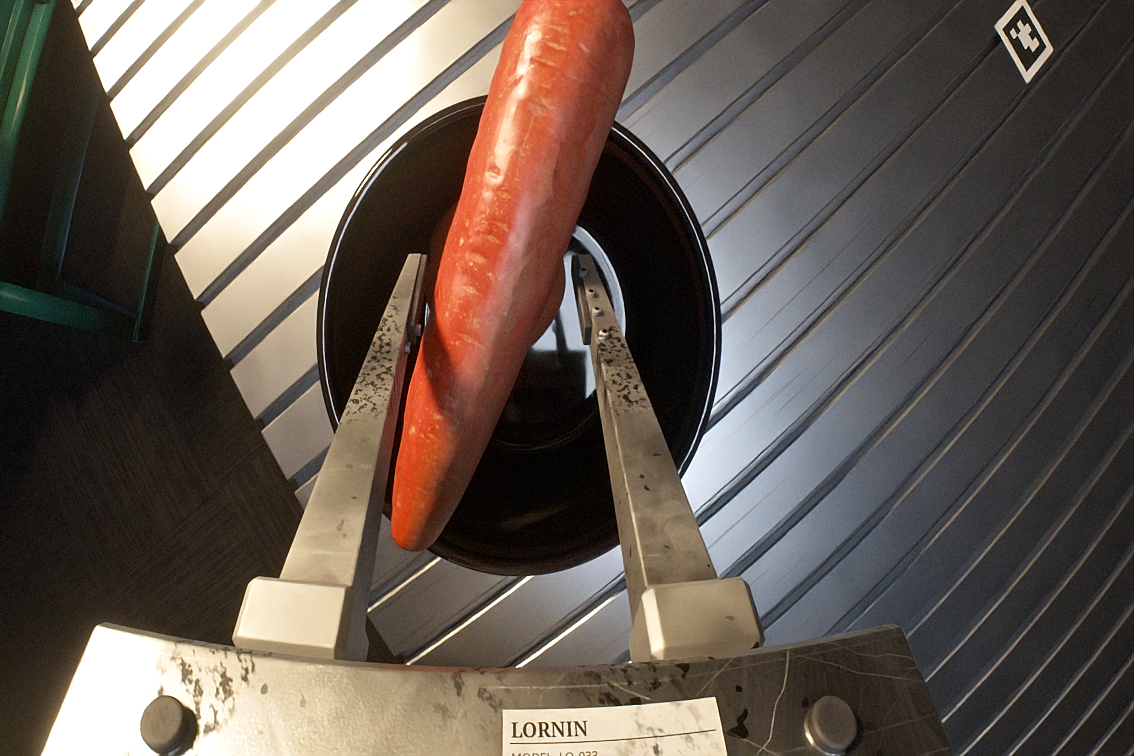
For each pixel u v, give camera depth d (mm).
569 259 376
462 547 229
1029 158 384
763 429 393
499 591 412
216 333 420
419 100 426
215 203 430
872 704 58
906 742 53
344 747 57
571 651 396
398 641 404
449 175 291
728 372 396
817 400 392
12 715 1214
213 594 1185
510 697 62
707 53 404
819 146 397
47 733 1205
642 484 104
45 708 1207
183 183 426
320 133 420
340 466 107
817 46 411
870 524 390
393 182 243
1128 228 374
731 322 397
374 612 405
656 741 57
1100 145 378
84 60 1253
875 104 395
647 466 108
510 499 295
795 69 400
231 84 426
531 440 374
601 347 138
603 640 395
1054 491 373
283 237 419
